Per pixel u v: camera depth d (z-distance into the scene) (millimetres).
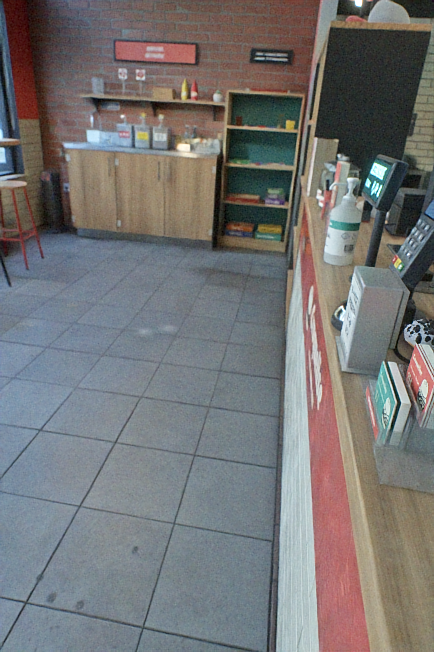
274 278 3743
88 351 2412
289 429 1419
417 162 4231
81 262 3824
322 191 2014
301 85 4116
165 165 4111
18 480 1549
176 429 1855
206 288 3422
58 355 2354
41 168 4800
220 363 2380
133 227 4422
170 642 1102
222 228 4701
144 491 1539
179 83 4276
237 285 3527
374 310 559
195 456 1715
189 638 1116
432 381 422
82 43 4264
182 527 1413
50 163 4820
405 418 439
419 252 705
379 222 886
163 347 2505
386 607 304
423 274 719
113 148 4109
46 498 1485
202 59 4158
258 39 4015
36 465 1620
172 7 4019
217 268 3899
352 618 389
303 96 3887
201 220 4278
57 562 1278
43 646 1076
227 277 3693
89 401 1997
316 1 3826
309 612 630
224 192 4510
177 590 1223
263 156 4426
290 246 3818
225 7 3953
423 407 437
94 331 2637
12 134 4352
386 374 482
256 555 1337
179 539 1372
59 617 1140
